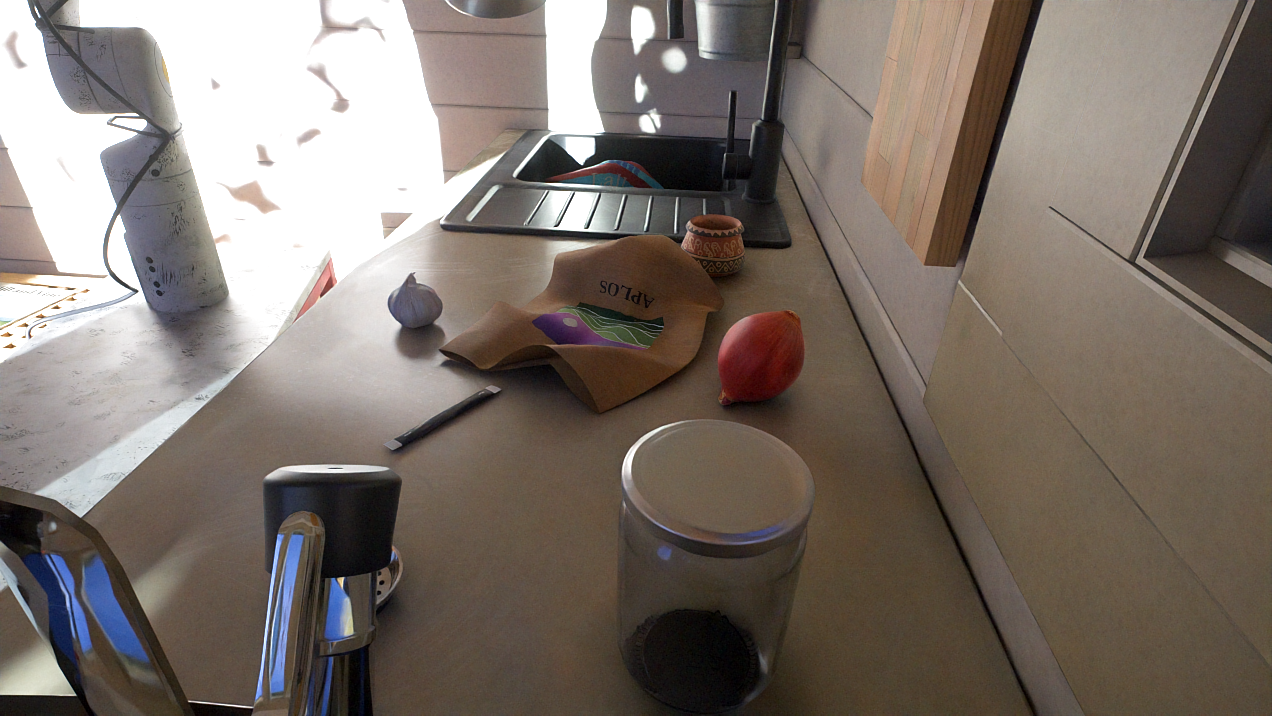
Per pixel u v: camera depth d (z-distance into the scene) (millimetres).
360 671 168
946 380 453
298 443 525
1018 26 405
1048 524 325
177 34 1449
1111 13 303
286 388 590
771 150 1012
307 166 1572
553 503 476
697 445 324
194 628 381
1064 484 314
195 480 486
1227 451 203
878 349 662
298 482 160
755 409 583
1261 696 207
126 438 667
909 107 536
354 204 1610
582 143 1430
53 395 726
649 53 1394
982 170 448
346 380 603
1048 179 345
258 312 903
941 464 497
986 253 408
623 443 537
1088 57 318
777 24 940
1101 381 264
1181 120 231
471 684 357
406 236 909
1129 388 248
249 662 364
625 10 1358
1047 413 332
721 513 285
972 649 384
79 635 95
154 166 810
